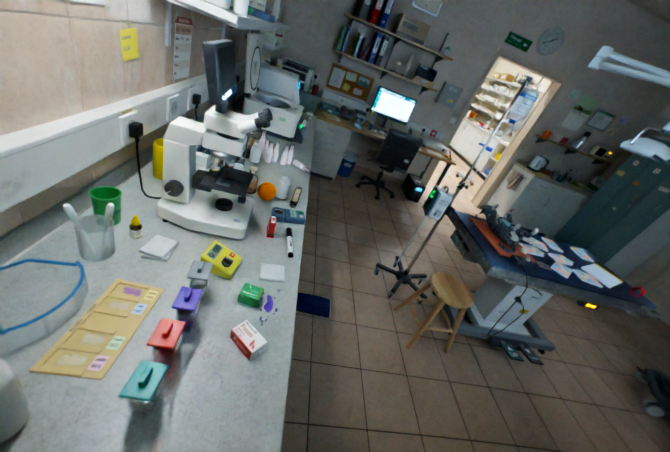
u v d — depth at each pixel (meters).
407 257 2.766
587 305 1.777
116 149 0.779
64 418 0.432
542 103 3.915
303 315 1.810
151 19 0.846
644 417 2.089
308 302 1.896
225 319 0.643
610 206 3.791
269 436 0.493
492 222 1.944
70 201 0.706
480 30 3.337
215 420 0.486
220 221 0.836
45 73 0.567
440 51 3.423
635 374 2.419
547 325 2.615
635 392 2.275
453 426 1.540
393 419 1.463
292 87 1.860
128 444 0.430
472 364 1.938
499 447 1.534
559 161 4.304
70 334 0.515
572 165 4.354
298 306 1.841
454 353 1.965
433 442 1.438
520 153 4.203
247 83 1.526
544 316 2.720
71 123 0.625
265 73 1.801
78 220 0.594
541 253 1.926
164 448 0.439
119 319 0.564
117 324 0.556
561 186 3.962
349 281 2.212
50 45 0.563
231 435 0.477
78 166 0.659
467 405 1.671
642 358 2.699
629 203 3.604
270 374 0.578
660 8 3.187
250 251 0.848
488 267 1.638
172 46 1.000
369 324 1.927
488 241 1.830
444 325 2.160
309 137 1.903
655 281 3.650
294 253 0.907
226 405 0.509
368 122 3.727
